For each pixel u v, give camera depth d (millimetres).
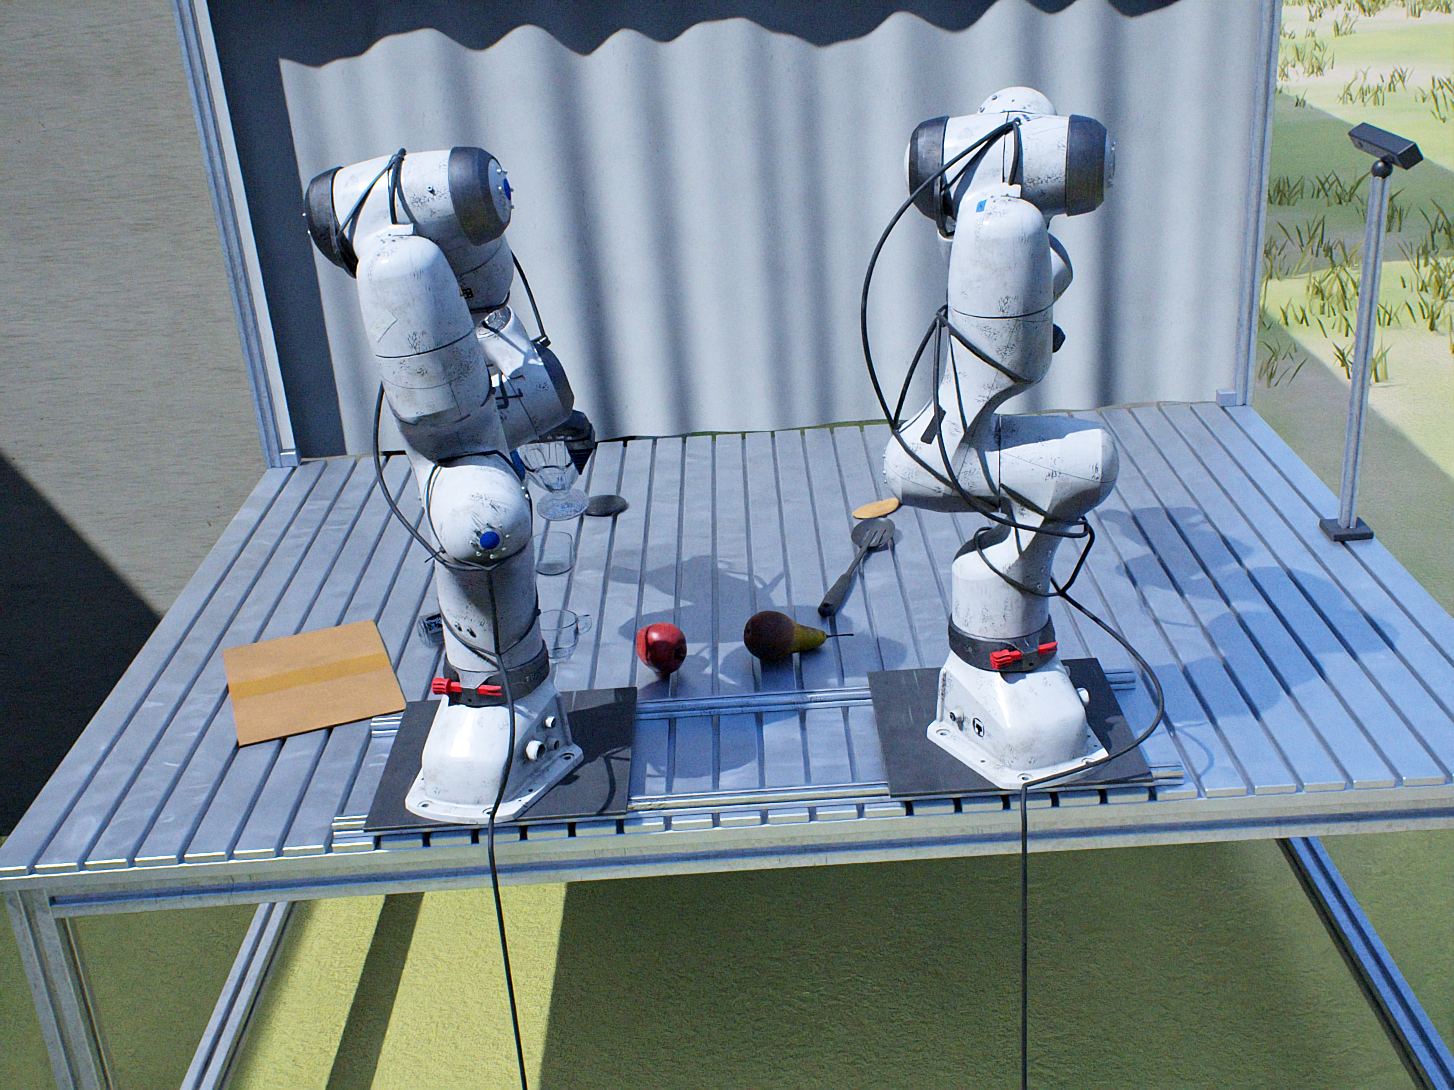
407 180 1725
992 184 1719
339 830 1876
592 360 3000
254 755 2063
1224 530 2516
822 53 2807
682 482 2873
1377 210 2275
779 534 2605
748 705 2083
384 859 1875
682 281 2957
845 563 2488
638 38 2779
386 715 2136
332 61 2788
